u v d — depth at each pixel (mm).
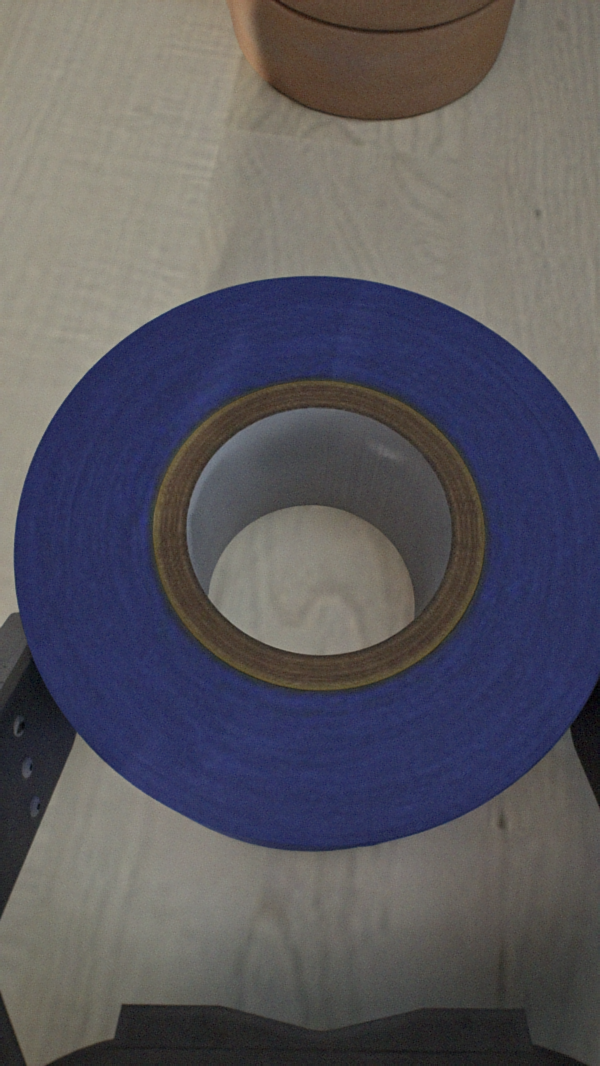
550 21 203
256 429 124
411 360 126
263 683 108
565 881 134
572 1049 126
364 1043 64
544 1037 126
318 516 155
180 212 179
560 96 194
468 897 133
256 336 127
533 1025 127
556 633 112
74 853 134
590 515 118
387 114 188
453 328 128
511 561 115
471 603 113
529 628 112
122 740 105
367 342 127
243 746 105
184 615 111
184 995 127
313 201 181
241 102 191
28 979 127
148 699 107
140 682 108
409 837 136
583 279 176
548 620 112
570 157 188
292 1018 126
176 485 118
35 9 200
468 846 135
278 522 155
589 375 168
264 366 125
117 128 187
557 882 134
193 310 128
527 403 124
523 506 118
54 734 120
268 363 125
